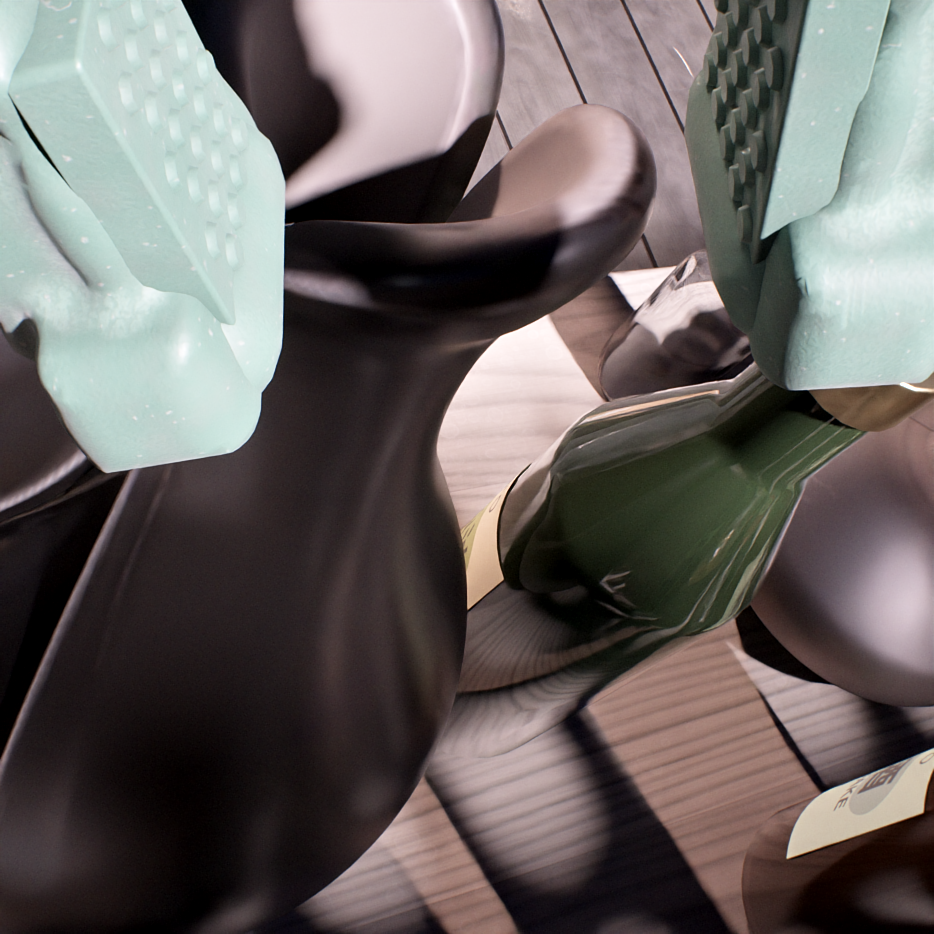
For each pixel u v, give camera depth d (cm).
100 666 23.4
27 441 23.2
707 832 47.7
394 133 19.3
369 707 26.0
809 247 10.2
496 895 43.9
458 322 15.5
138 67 9.6
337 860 29.1
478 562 38.2
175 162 10.0
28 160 9.4
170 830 25.5
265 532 21.5
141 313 10.6
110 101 9.1
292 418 19.3
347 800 27.4
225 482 20.8
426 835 43.8
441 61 18.4
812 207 10.2
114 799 24.9
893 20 8.7
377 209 20.7
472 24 18.2
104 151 9.3
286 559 22.0
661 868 46.4
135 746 24.2
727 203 11.1
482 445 50.6
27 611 24.3
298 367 18.2
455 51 18.3
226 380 11.0
